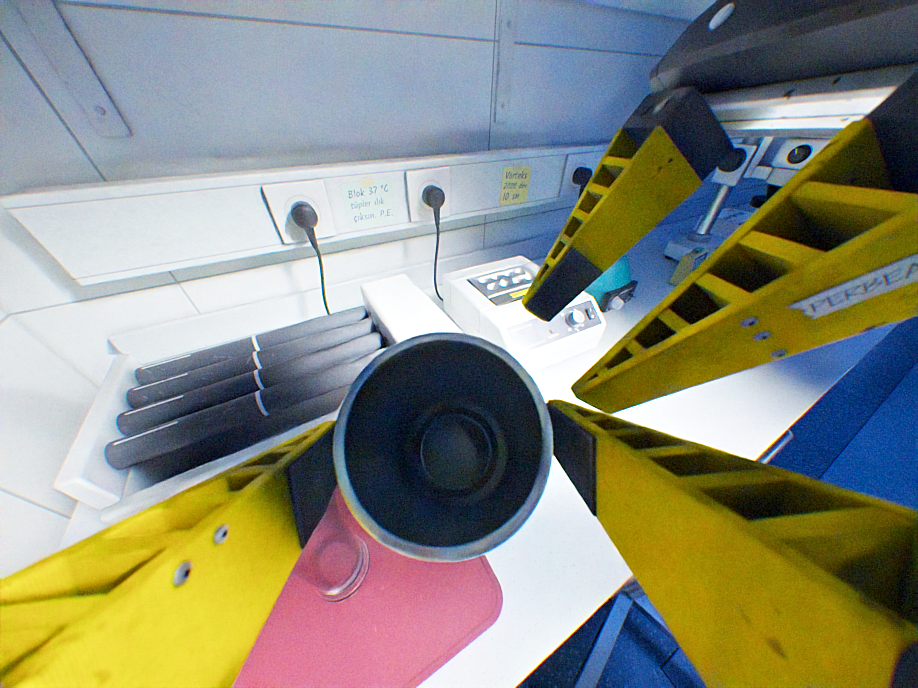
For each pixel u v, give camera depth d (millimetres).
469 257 700
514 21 484
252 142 417
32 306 403
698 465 53
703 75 91
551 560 279
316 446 74
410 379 129
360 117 461
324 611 250
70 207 340
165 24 329
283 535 59
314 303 578
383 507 103
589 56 584
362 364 360
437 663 227
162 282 457
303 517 65
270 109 408
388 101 467
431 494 173
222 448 316
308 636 238
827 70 66
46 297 405
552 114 615
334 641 236
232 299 518
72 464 251
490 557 281
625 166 101
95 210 350
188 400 317
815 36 62
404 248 623
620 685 800
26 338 407
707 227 765
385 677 221
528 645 235
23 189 337
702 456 52
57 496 373
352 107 450
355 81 434
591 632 881
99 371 483
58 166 348
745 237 59
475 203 592
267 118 411
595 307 474
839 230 54
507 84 533
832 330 57
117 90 338
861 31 56
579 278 121
